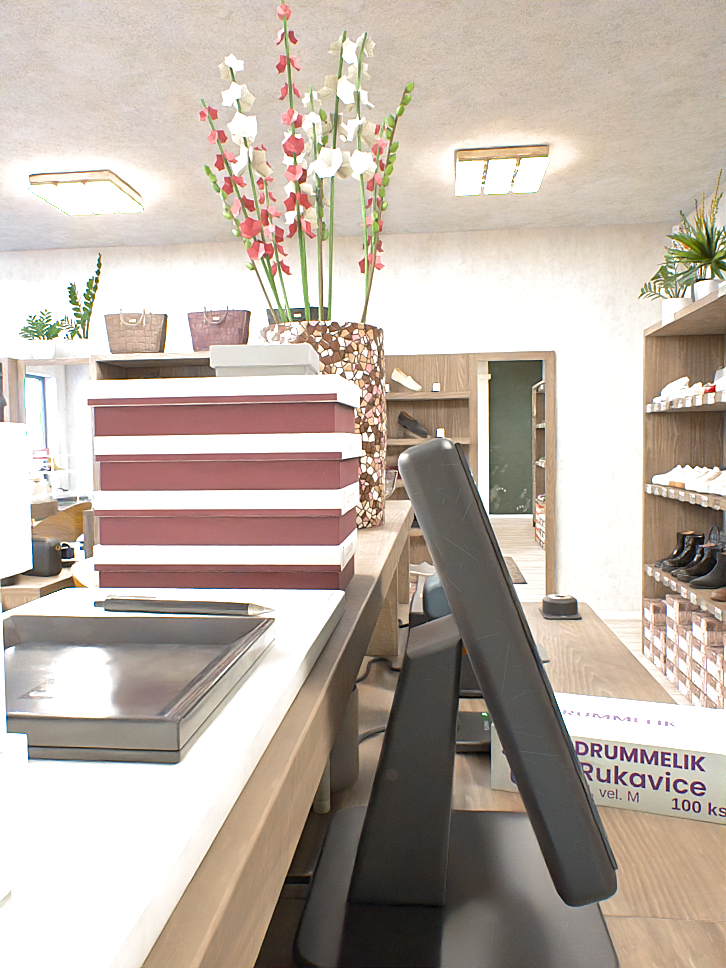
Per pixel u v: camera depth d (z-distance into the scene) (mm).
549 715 379
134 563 621
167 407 615
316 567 607
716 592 3344
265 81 3044
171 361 5182
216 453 610
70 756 289
